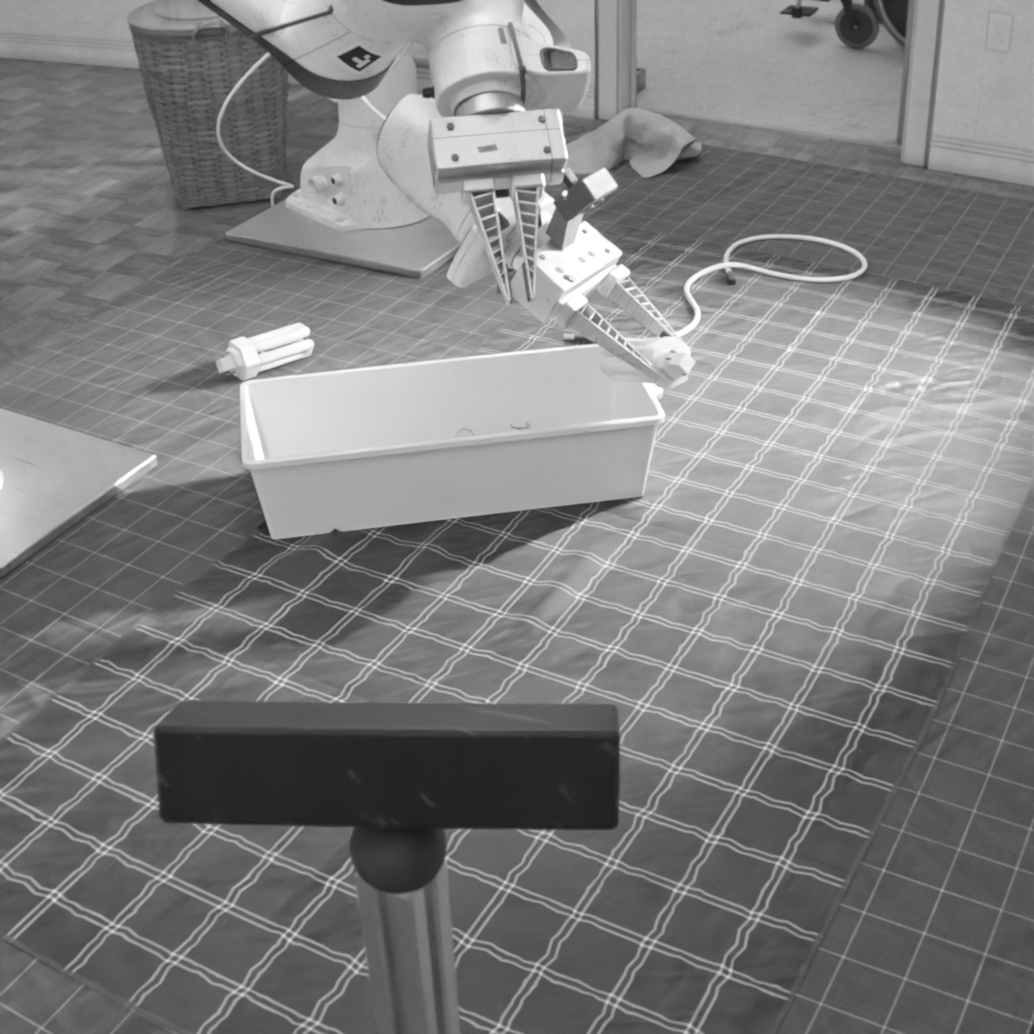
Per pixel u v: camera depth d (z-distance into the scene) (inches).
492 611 49.22
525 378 57.61
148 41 157.08
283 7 47.02
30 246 161.45
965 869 38.56
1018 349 64.53
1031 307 68.28
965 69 165.50
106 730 44.62
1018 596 48.90
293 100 204.49
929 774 41.78
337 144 76.85
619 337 50.88
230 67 157.88
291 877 39.28
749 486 55.34
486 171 45.14
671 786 41.81
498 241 45.06
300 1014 35.34
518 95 45.63
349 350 66.29
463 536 53.03
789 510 53.85
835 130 186.48
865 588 49.58
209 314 70.22
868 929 36.99
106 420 61.56
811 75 208.46
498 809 14.75
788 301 69.28
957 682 45.22
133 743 44.08
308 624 48.93
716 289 70.63
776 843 39.73
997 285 70.56
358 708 15.41
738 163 86.14
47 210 171.13
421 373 56.81
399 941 16.26
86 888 39.04
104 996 35.91
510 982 36.04
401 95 74.42
